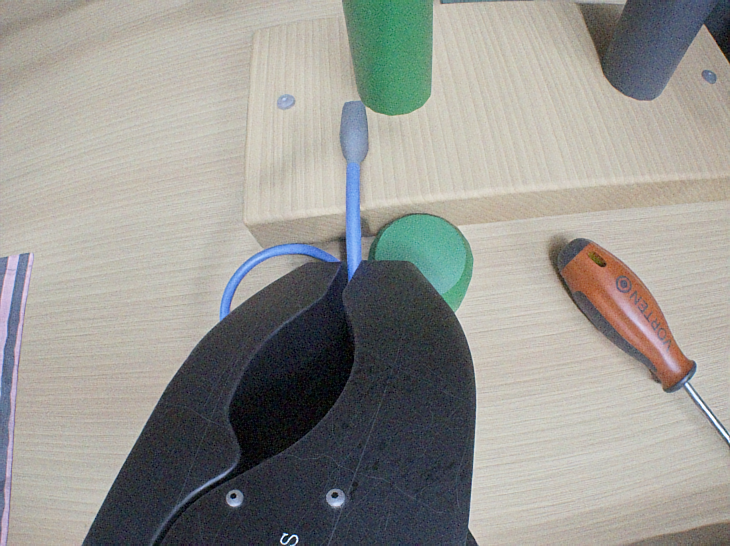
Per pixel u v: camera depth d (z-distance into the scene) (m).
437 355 0.093
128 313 0.212
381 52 0.162
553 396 0.178
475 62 0.203
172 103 0.256
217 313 0.207
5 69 0.307
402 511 0.065
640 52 0.164
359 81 0.187
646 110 0.186
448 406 0.081
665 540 0.150
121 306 0.213
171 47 0.276
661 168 0.175
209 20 0.281
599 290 0.168
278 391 0.111
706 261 0.189
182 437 0.082
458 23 0.214
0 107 0.288
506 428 0.176
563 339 0.186
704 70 0.192
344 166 0.190
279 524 0.066
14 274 0.228
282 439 0.114
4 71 0.306
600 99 0.190
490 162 0.184
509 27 0.210
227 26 0.276
